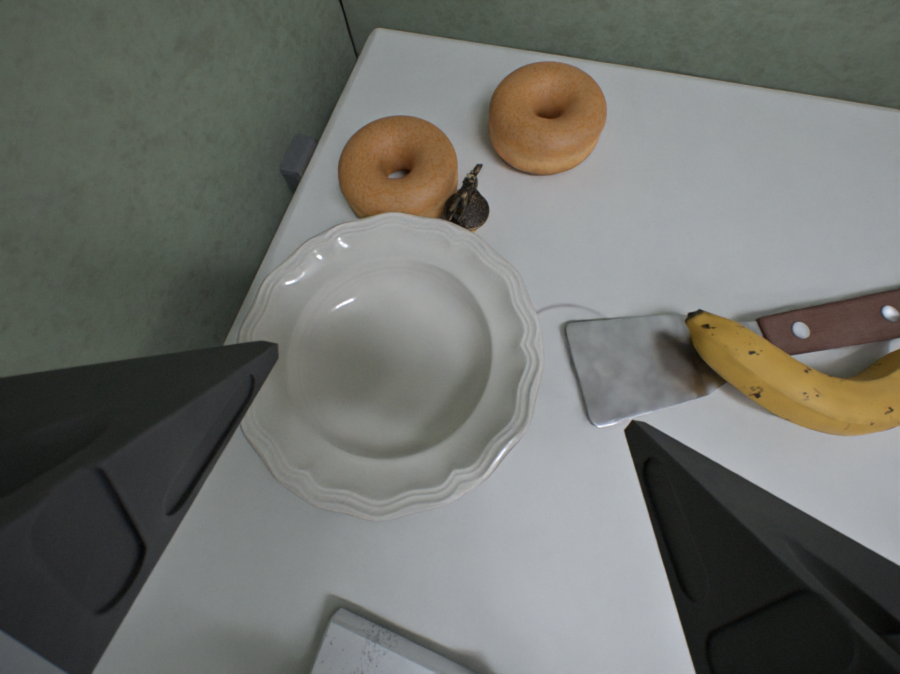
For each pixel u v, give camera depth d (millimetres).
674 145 304
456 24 385
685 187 292
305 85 375
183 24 243
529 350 220
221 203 309
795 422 216
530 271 276
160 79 238
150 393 59
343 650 197
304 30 354
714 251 274
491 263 238
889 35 299
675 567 76
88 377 59
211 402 66
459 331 255
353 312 264
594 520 225
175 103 251
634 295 267
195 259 298
